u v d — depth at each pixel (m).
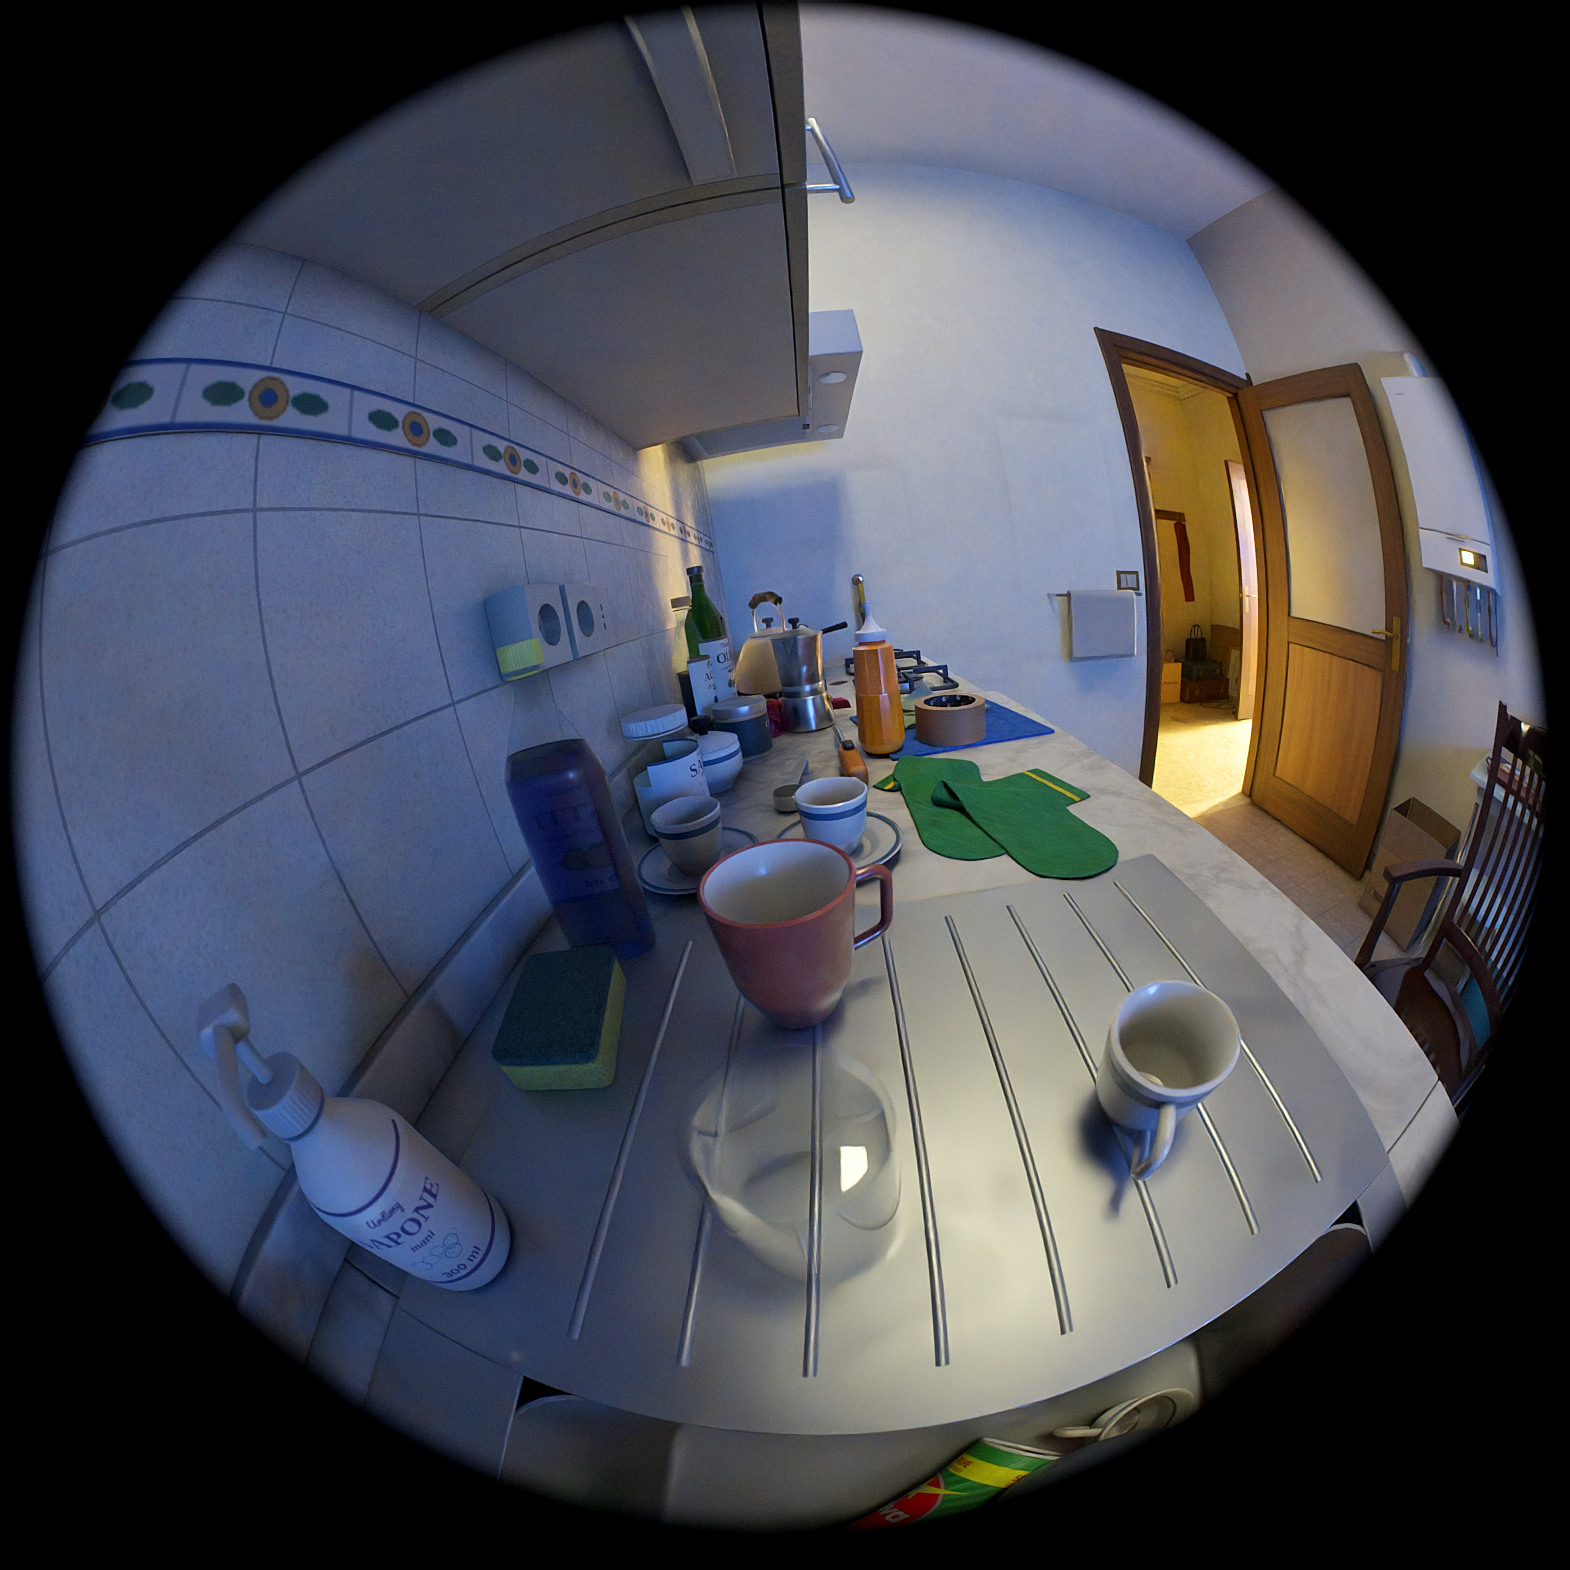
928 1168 0.150
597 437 0.575
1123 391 1.136
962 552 1.471
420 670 0.271
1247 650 2.486
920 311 1.141
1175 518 3.135
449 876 0.281
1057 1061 0.184
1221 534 2.915
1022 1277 0.088
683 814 0.440
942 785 0.467
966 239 0.960
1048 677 1.597
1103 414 1.205
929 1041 0.219
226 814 0.116
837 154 0.750
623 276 0.252
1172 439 2.843
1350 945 0.706
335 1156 0.071
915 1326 0.081
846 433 1.353
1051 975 0.238
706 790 0.511
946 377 1.240
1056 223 0.820
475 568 0.331
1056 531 1.406
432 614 0.282
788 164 0.135
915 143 0.617
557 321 0.293
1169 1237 0.073
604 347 0.372
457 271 0.162
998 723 0.679
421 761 0.268
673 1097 0.207
